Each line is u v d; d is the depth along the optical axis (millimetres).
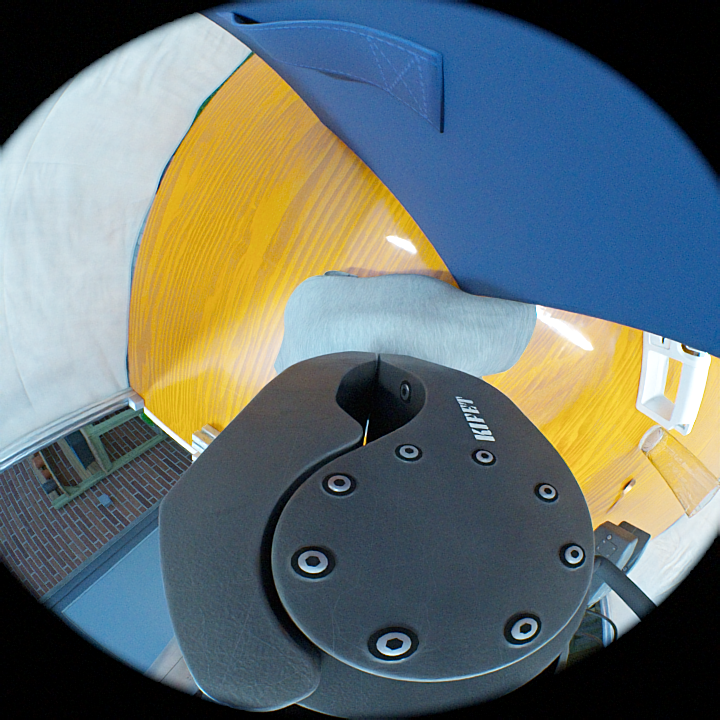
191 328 314
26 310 151
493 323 134
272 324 272
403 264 214
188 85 127
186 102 160
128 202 230
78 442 889
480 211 57
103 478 1070
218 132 203
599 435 197
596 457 204
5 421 129
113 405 376
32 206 84
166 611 508
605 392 184
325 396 53
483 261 89
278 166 208
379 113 52
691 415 78
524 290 64
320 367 72
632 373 165
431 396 56
